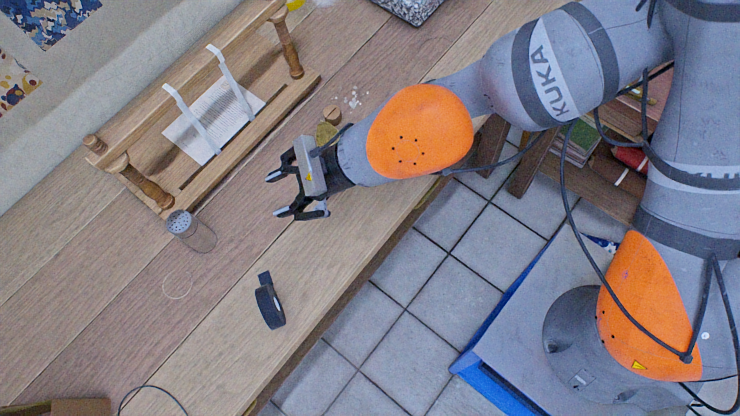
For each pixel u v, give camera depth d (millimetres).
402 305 1828
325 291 941
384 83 1117
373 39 1167
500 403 1543
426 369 1737
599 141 1830
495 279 1844
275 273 961
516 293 1050
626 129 1263
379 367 1749
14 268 1000
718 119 505
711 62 475
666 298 589
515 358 1000
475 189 1989
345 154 710
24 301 971
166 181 1008
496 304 1808
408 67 1129
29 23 872
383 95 1104
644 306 604
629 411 951
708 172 539
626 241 649
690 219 565
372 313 1824
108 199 1047
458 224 1936
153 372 905
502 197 1968
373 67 1136
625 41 555
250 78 1094
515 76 571
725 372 608
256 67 1105
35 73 934
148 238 1007
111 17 990
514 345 1010
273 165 1053
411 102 643
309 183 707
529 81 560
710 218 553
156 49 1123
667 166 569
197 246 946
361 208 1002
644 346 615
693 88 503
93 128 1112
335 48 1164
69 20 925
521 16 1165
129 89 1128
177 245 997
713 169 536
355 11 1203
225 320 932
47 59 937
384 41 1162
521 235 1903
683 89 515
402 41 1159
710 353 591
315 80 1088
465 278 1852
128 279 975
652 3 552
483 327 1650
